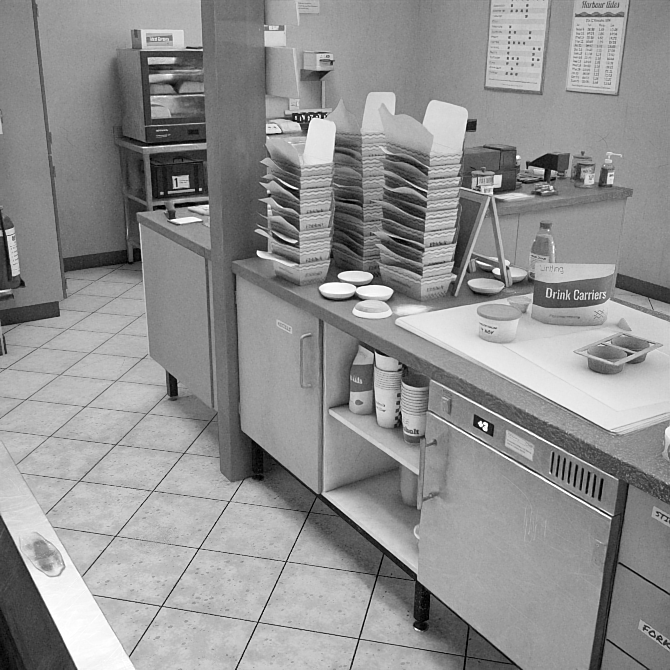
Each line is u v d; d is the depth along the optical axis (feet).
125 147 18.379
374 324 7.543
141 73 17.238
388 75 22.505
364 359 8.259
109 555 9.014
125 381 13.390
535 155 19.881
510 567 6.308
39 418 12.103
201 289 10.396
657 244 17.494
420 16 22.405
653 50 16.745
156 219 11.463
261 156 9.322
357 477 9.040
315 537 9.376
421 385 7.803
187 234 10.671
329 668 7.470
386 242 8.439
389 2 21.840
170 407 12.501
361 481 9.052
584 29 17.987
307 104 21.410
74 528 9.487
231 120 8.993
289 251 8.606
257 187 9.411
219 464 10.903
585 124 18.486
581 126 18.588
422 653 7.662
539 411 5.874
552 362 6.670
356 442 8.876
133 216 19.745
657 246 17.503
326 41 21.167
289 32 20.532
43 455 11.073
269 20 8.802
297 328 8.548
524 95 19.827
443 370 6.582
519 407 5.934
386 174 8.256
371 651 7.679
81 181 18.824
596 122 18.228
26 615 3.824
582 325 7.497
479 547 6.583
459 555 6.826
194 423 12.010
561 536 5.784
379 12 21.765
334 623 8.032
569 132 18.901
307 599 8.363
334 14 21.063
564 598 5.872
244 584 8.576
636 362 6.650
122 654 3.462
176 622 8.019
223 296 9.621
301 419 8.842
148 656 7.585
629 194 14.050
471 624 6.861
